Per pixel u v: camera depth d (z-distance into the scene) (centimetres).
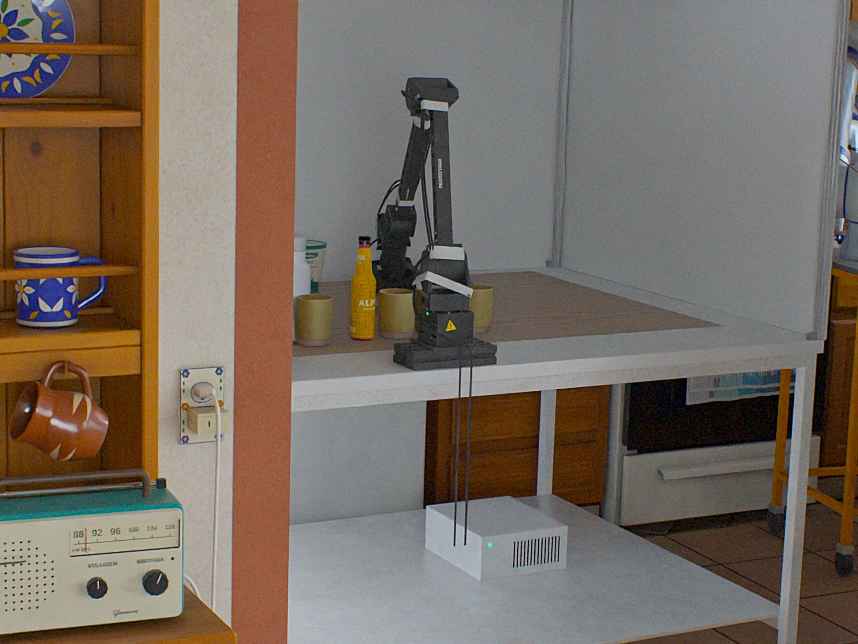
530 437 534.9
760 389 556.5
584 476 545.4
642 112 462.8
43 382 217.7
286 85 250.3
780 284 416.6
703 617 412.1
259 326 254.9
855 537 556.5
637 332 405.8
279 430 259.2
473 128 484.4
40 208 235.7
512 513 451.8
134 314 228.2
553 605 417.2
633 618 410.0
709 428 554.5
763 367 398.1
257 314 254.4
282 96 250.3
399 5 467.5
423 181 360.4
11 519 203.8
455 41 477.1
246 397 255.9
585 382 376.0
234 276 251.9
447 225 363.3
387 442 500.5
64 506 208.0
